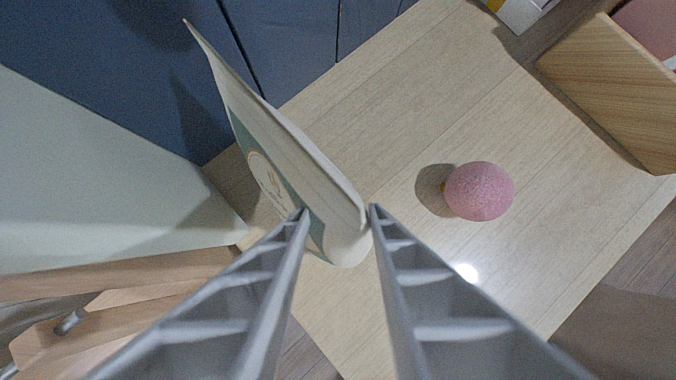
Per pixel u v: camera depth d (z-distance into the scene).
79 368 0.293
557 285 0.269
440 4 0.318
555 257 0.274
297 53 0.231
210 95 0.198
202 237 0.169
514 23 0.308
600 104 0.284
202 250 0.307
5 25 0.096
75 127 0.120
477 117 0.296
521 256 0.272
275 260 0.080
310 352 0.983
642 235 1.109
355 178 0.279
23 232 0.066
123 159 0.137
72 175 0.094
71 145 0.107
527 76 0.307
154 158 0.178
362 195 0.276
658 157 0.277
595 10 0.258
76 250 0.087
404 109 0.294
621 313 0.848
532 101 0.302
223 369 0.051
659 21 0.221
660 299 0.818
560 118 0.300
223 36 0.165
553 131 0.297
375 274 0.263
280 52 0.215
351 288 0.260
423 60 0.305
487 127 0.294
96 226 0.086
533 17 0.289
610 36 0.239
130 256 0.118
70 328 0.157
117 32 0.123
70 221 0.078
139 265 0.198
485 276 0.267
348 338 0.253
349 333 0.253
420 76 0.301
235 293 0.065
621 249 0.278
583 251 0.276
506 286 0.267
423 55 0.306
